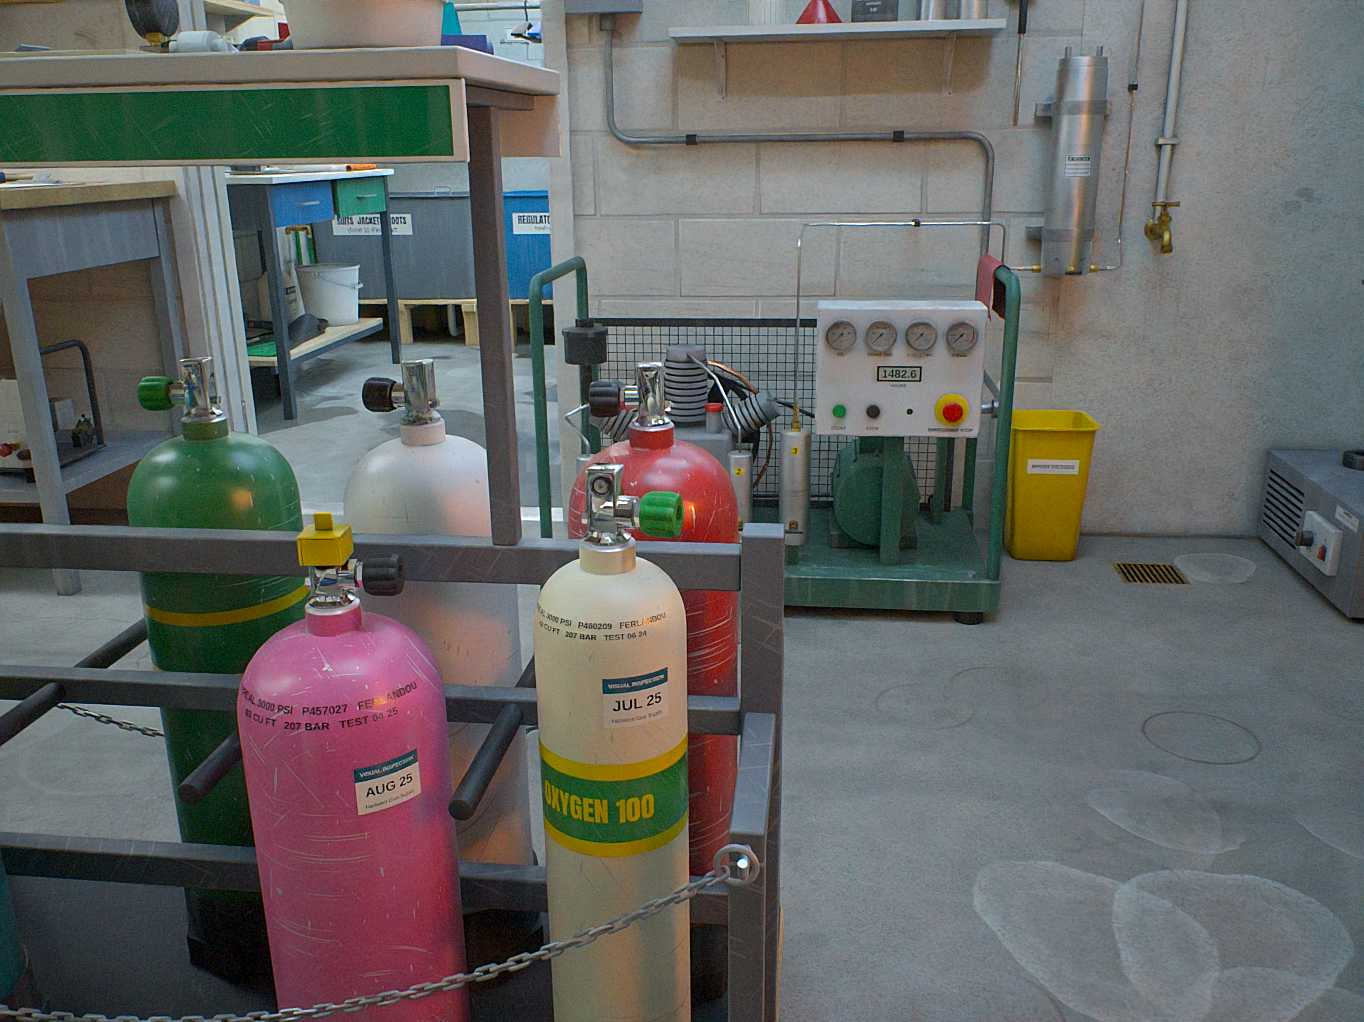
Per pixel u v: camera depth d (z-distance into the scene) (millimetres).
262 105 884
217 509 1244
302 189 4527
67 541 1197
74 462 2933
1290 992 1414
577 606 957
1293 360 2853
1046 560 2866
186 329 3201
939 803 1828
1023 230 2845
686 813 1053
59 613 2637
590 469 964
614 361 2907
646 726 980
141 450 3071
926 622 2514
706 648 1234
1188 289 2835
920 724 2076
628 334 2882
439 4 914
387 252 5456
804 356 3006
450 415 4524
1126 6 2666
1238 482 2960
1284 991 1416
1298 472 2729
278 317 4373
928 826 1767
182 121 895
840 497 2586
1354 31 2623
